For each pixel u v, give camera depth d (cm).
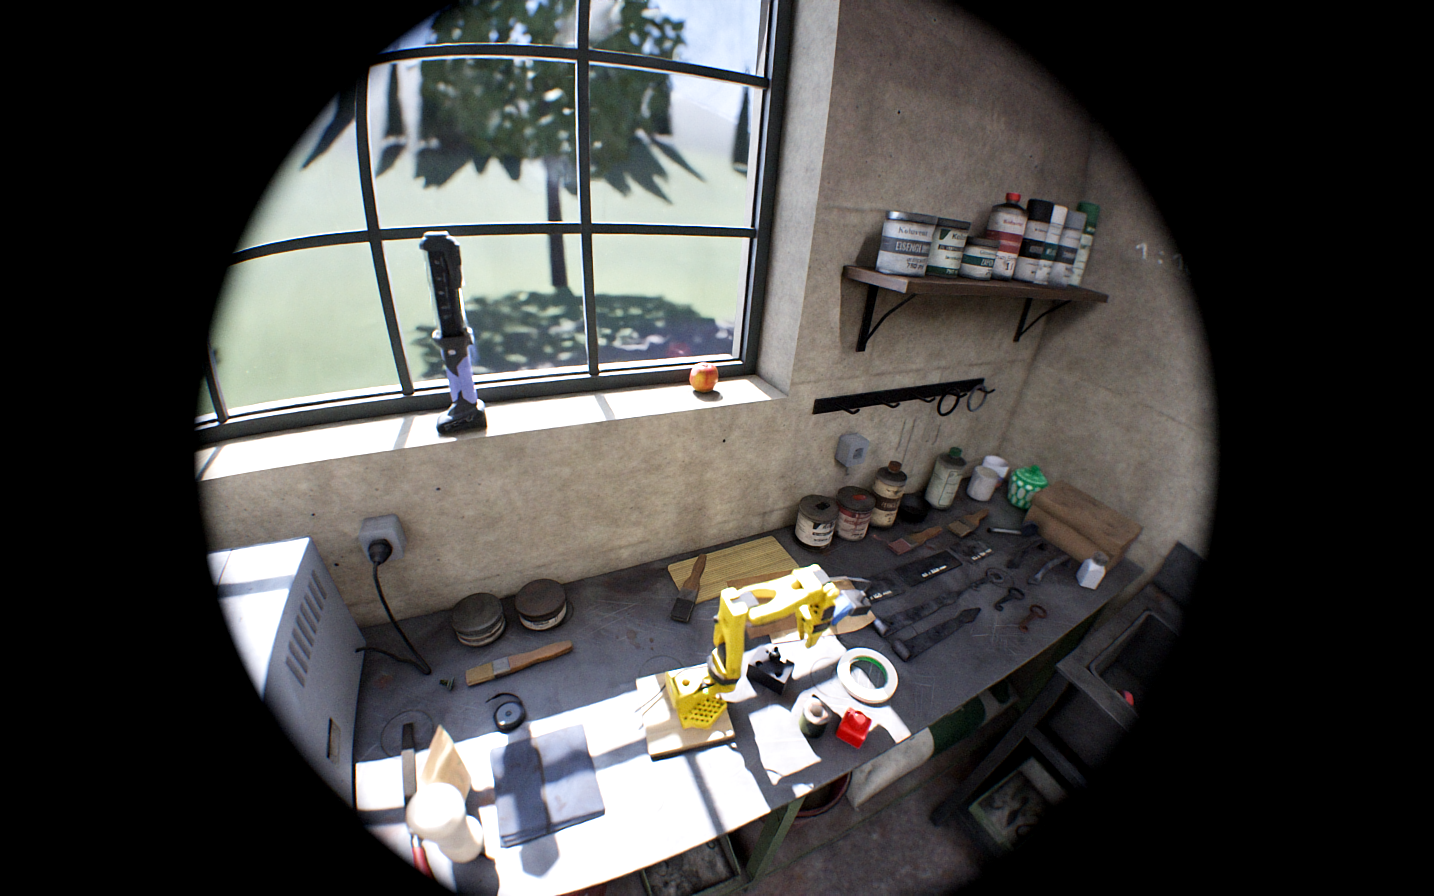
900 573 110.8
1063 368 132.7
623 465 95.5
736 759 70.4
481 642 85.1
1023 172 102.5
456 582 91.9
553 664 83.9
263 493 67.2
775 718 77.2
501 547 92.6
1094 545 112.3
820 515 111.8
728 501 113.6
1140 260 104.8
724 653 73.0
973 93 86.3
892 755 121.9
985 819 112.8
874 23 71.4
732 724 75.8
